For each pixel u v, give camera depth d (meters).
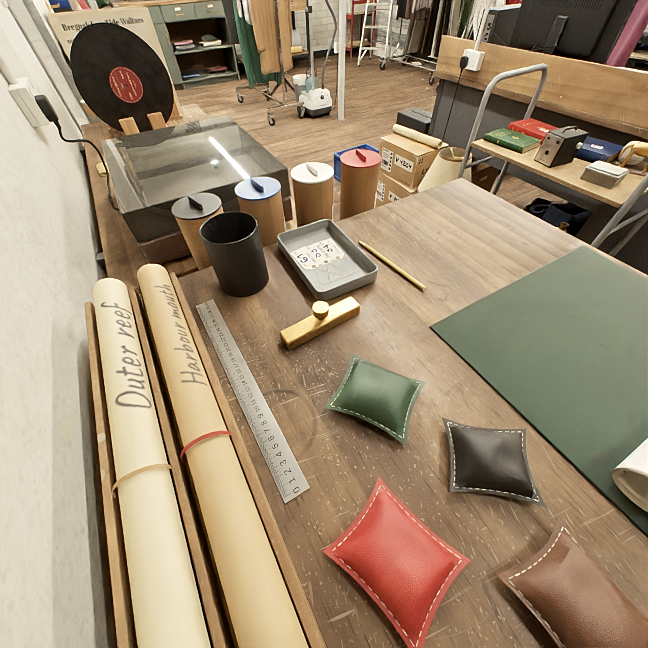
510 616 0.240
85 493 0.331
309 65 5.063
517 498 0.279
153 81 1.072
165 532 0.242
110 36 0.956
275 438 0.332
